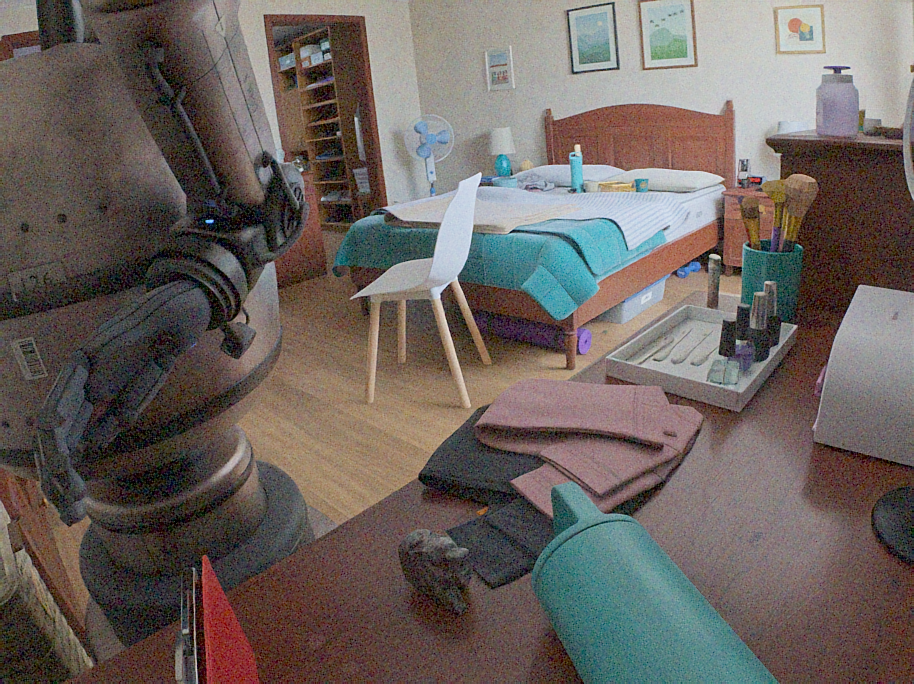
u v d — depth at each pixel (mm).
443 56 4701
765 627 267
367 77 4609
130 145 367
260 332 524
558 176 3674
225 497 572
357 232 2984
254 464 651
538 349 2538
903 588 265
